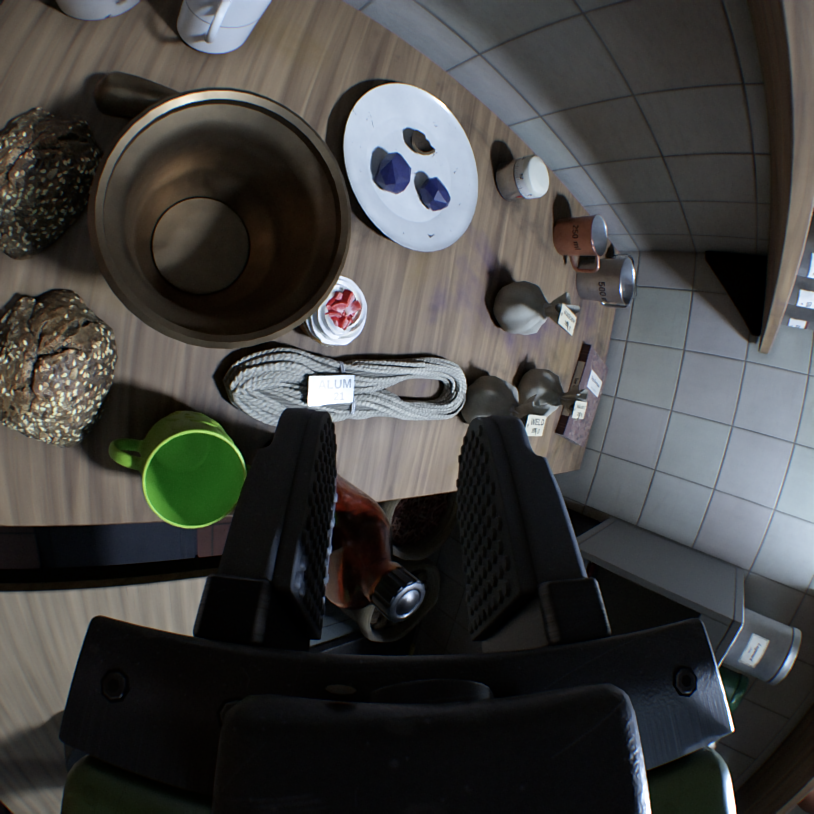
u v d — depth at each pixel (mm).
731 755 471
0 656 184
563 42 276
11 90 117
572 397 537
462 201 412
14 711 187
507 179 442
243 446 335
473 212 420
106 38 147
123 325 242
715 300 655
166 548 850
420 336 444
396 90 309
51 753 210
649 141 398
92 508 252
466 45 322
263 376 306
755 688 489
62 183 160
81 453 240
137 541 794
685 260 703
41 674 212
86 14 119
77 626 239
